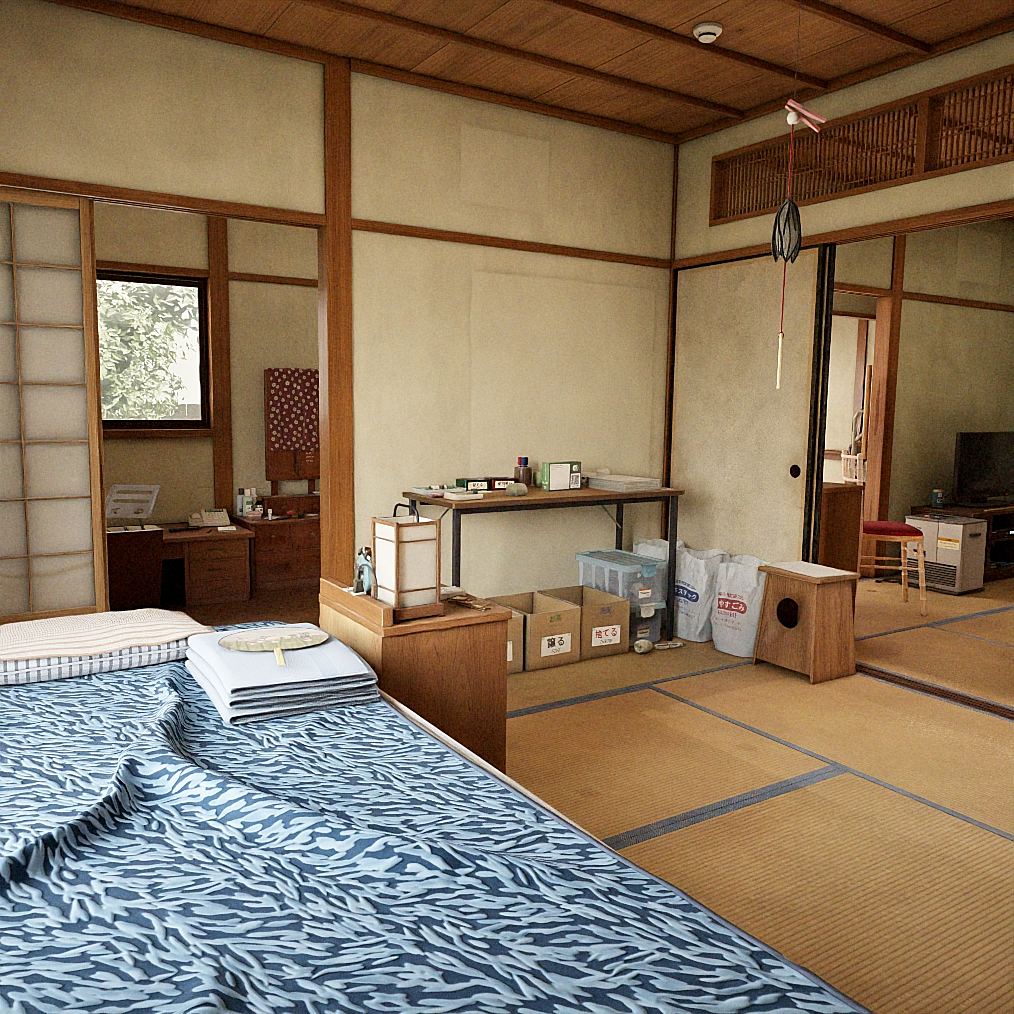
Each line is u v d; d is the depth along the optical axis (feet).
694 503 15.511
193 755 5.365
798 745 9.997
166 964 3.393
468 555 14.021
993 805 8.558
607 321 15.023
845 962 6.110
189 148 11.138
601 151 14.577
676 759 9.554
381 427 12.972
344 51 11.843
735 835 7.888
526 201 13.900
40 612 10.810
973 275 20.727
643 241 15.260
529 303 14.134
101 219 16.469
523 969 3.395
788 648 12.549
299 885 3.958
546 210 14.119
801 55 11.755
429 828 4.500
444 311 13.327
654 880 4.022
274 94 11.633
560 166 14.174
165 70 10.893
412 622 7.397
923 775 9.232
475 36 11.277
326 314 12.315
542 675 12.419
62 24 10.250
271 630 7.158
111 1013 3.120
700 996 3.255
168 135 10.990
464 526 13.924
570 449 14.889
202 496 18.008
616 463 15.466
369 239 12.560
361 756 5.397
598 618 13.228
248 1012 3.131
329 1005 3.178
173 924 3.652
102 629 6.973
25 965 3.376
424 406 13.317
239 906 3.788
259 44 11.370
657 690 11.835
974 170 11.033
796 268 13.407
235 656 6.442
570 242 14.437
